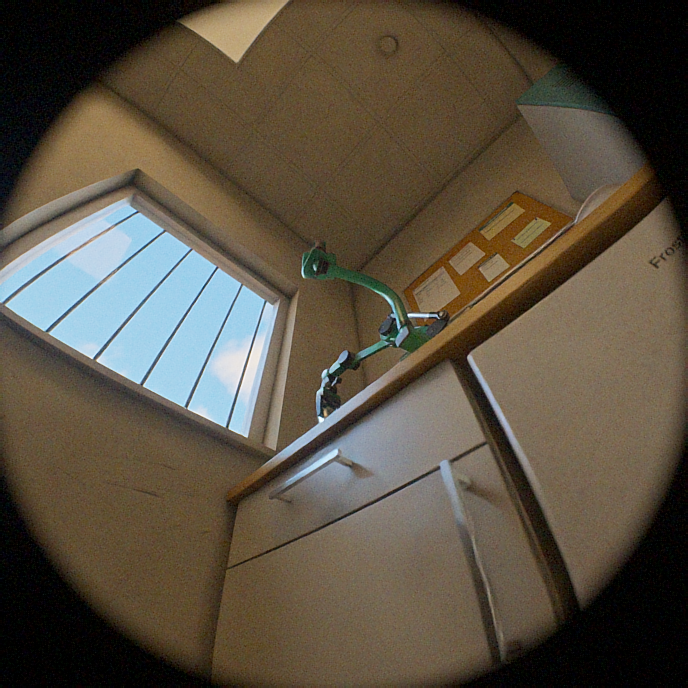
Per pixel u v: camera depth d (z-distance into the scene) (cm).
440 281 159.7
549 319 35.8
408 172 213.3
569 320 33.7
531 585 23.5
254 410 111.4
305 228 235.6
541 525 30.2
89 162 113.6
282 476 63.9
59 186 94.2
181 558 58.9
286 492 59.7
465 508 28.7
